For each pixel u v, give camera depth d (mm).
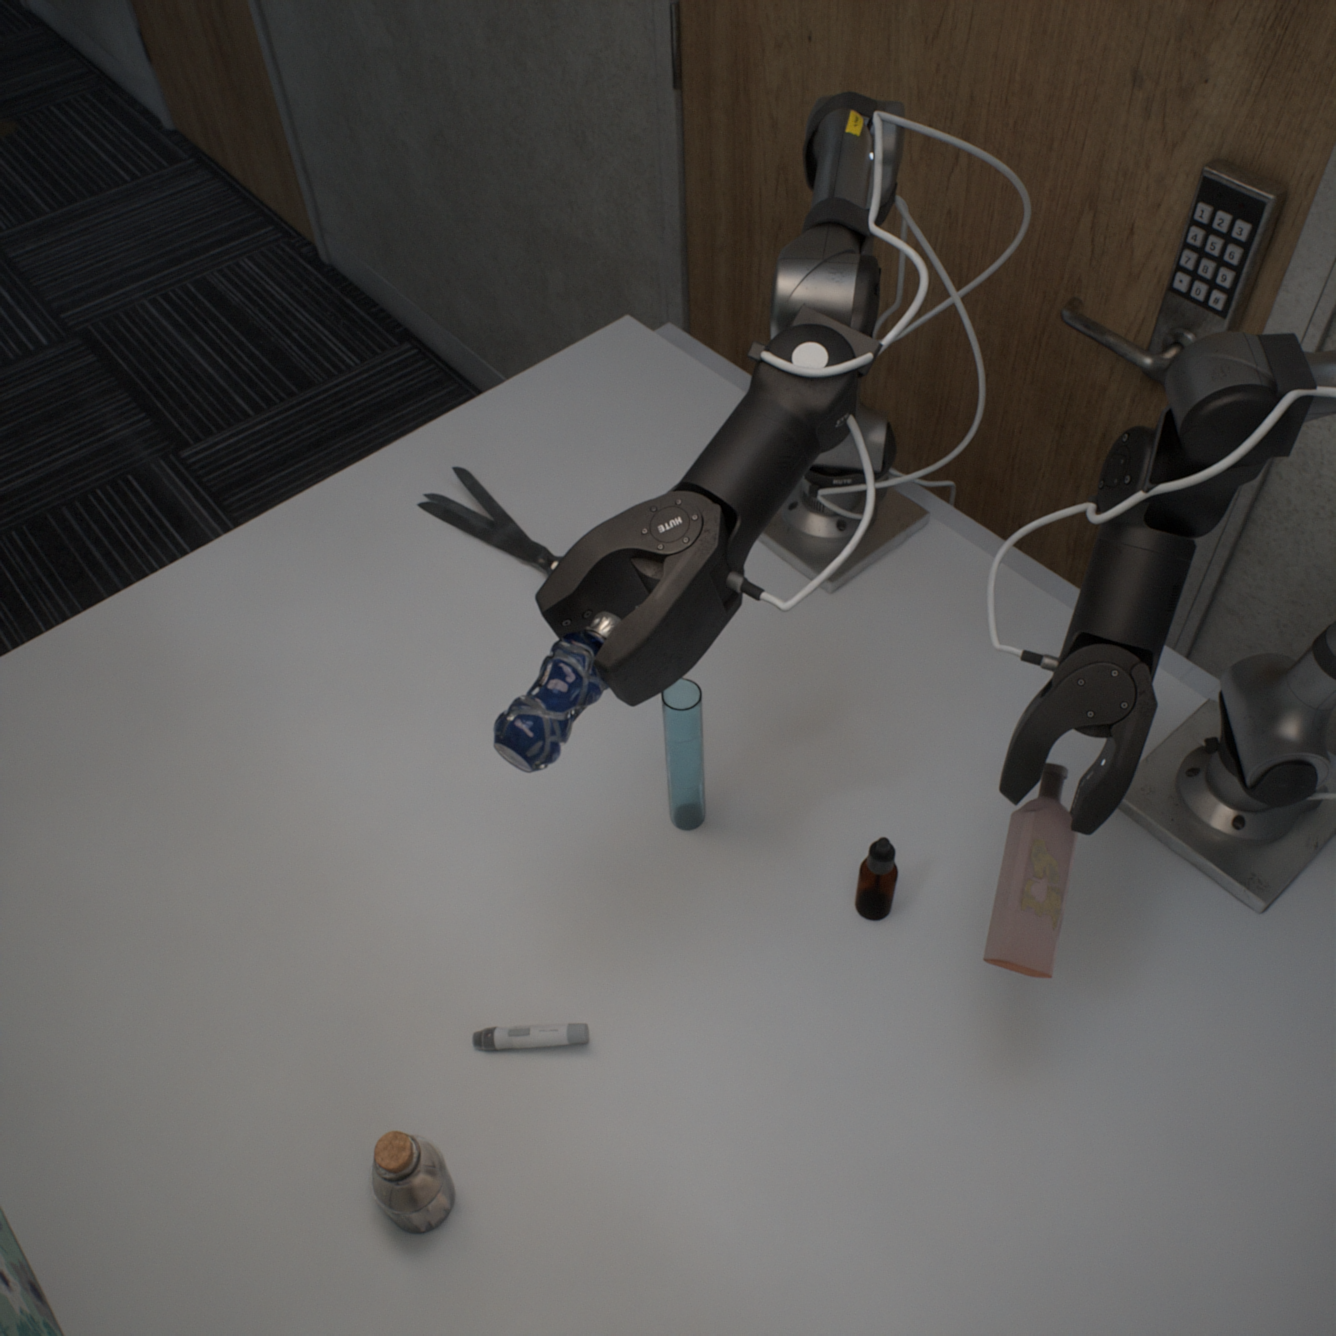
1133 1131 966
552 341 2498
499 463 1498
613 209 2069
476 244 2546
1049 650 1276
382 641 1324
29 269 3330
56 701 1291
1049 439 1548
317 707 1270
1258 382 771
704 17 1652
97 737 1258
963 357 1594
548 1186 959
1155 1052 1005
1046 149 1332
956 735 1213
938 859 1126
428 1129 991
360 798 1197
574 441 1518
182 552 2611
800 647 1293
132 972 1090
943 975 1055
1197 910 1083
